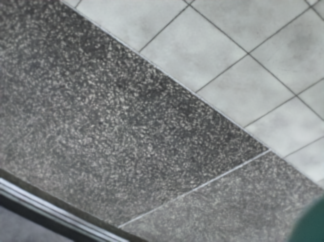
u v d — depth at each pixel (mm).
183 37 1425
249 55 1442
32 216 2649
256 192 2112
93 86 1678
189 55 1484
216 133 1793
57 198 2483
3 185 2475
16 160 2216
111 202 2411
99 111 1792
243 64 1478
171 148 1921
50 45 1537
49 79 1682
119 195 2331
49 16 1431
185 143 1878
